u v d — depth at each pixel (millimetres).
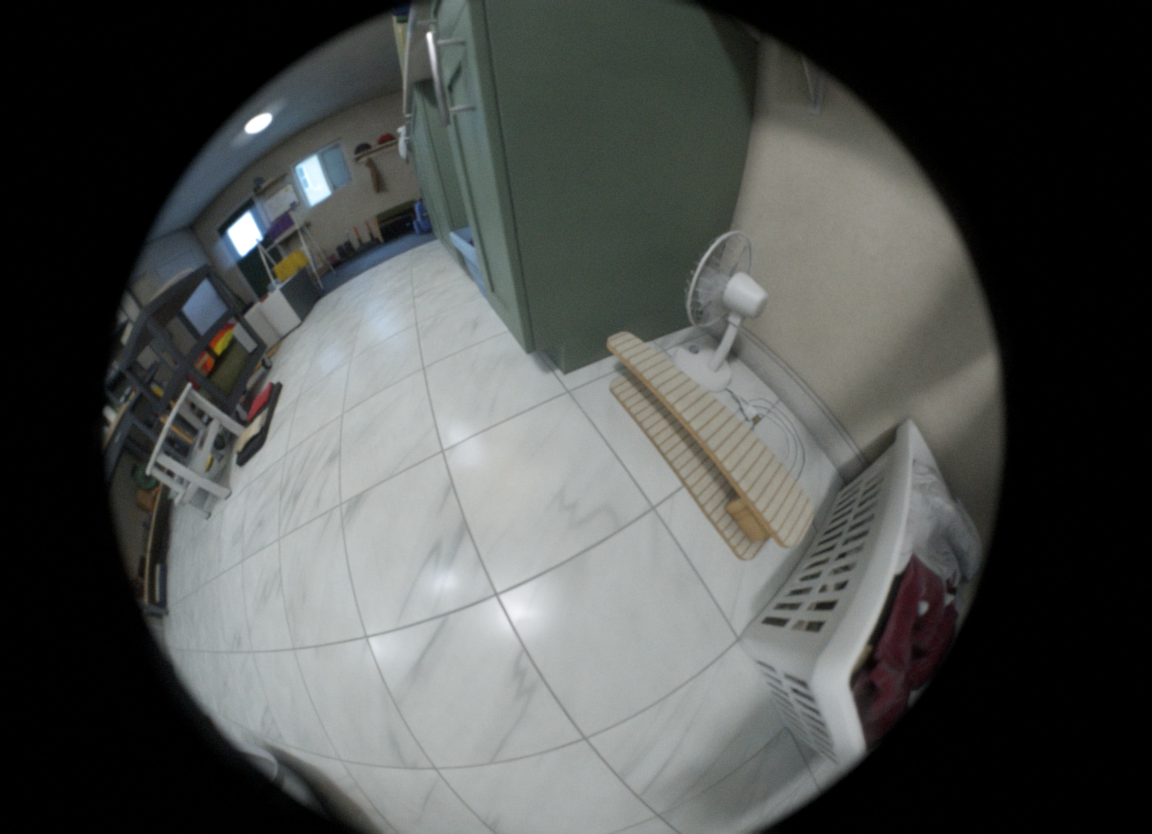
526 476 443
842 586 210
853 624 70
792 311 369
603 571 347
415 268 1202
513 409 527
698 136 184
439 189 524
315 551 357
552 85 102
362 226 2304
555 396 538
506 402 539
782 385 476
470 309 783
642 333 583
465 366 615
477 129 148
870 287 162
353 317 944
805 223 220
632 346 440
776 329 434
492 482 441
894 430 198
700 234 385
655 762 136
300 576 319
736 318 391
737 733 132
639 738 174
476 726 199
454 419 524
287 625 242
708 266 379
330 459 488
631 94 120
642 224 329
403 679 237
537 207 251
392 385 607
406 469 465
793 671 105
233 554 302
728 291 354
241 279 1365
